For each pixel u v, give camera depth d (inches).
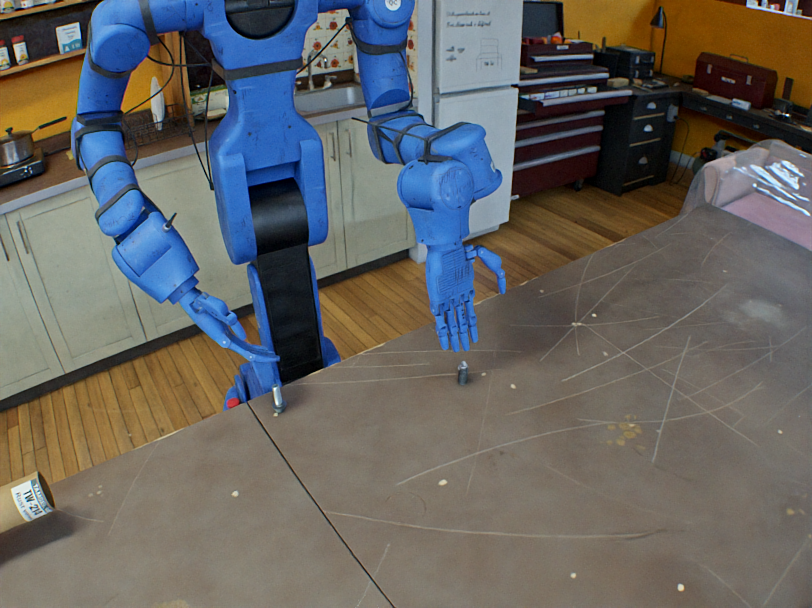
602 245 126.61
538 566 25.14
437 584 24.53
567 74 125.79
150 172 77.56
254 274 43.41
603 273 48.17
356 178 101.02
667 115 147.90
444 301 32.81
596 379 36.47
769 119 125.20
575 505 28.08
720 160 105.31
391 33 36.25
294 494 28.99
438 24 93.01
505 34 101.60
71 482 28.78
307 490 29.26
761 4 183.94
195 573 24.62
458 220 30.19
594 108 137.60
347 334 98.59
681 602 22.74
